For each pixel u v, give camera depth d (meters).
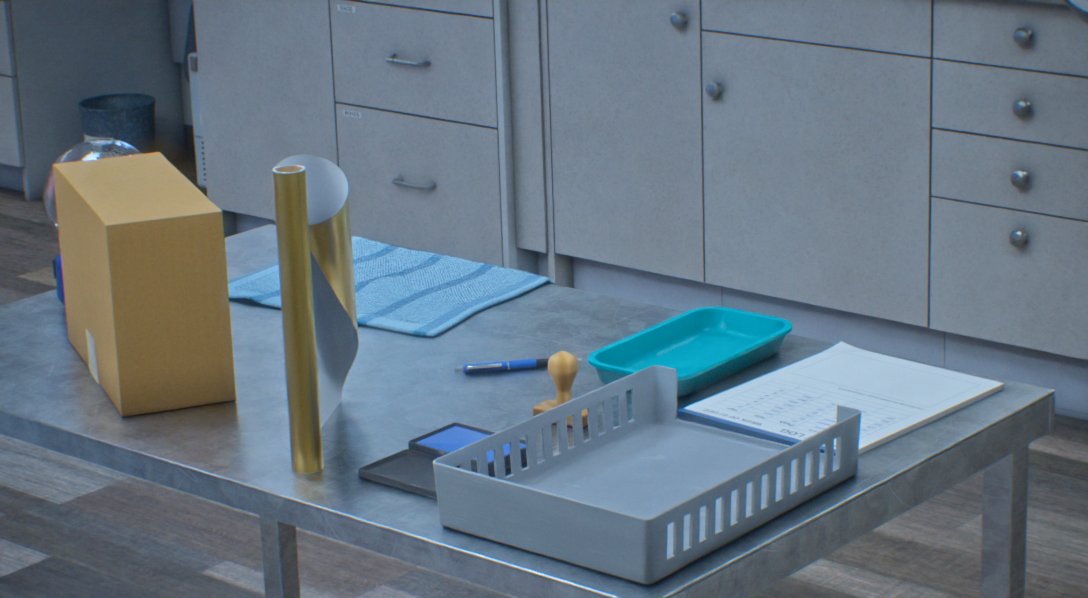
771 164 5.555
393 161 6.260
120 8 7.427
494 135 6.018
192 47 7.182
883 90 5.318
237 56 6.536
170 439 2.650
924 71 5.241
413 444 2.569
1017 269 5.212
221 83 6.601
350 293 2.612
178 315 2.710
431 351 2.904
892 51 5.280
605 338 2.929
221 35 6.556
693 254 5.761
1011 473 2.692
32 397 2.794
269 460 2.581
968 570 4.542
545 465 2.505
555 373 2.631
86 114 7.180
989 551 2.734
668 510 2.241
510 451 2.464
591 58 5.815
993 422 2.620
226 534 4.818
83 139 7.403
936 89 5.233
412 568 4.632
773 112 5.517
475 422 2.670
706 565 2.286
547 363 2.832
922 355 5.498
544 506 2.296
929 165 5.291
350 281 2.601
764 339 2.808
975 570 4.541
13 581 4.634
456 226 6.173
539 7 5.879
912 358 5.517
